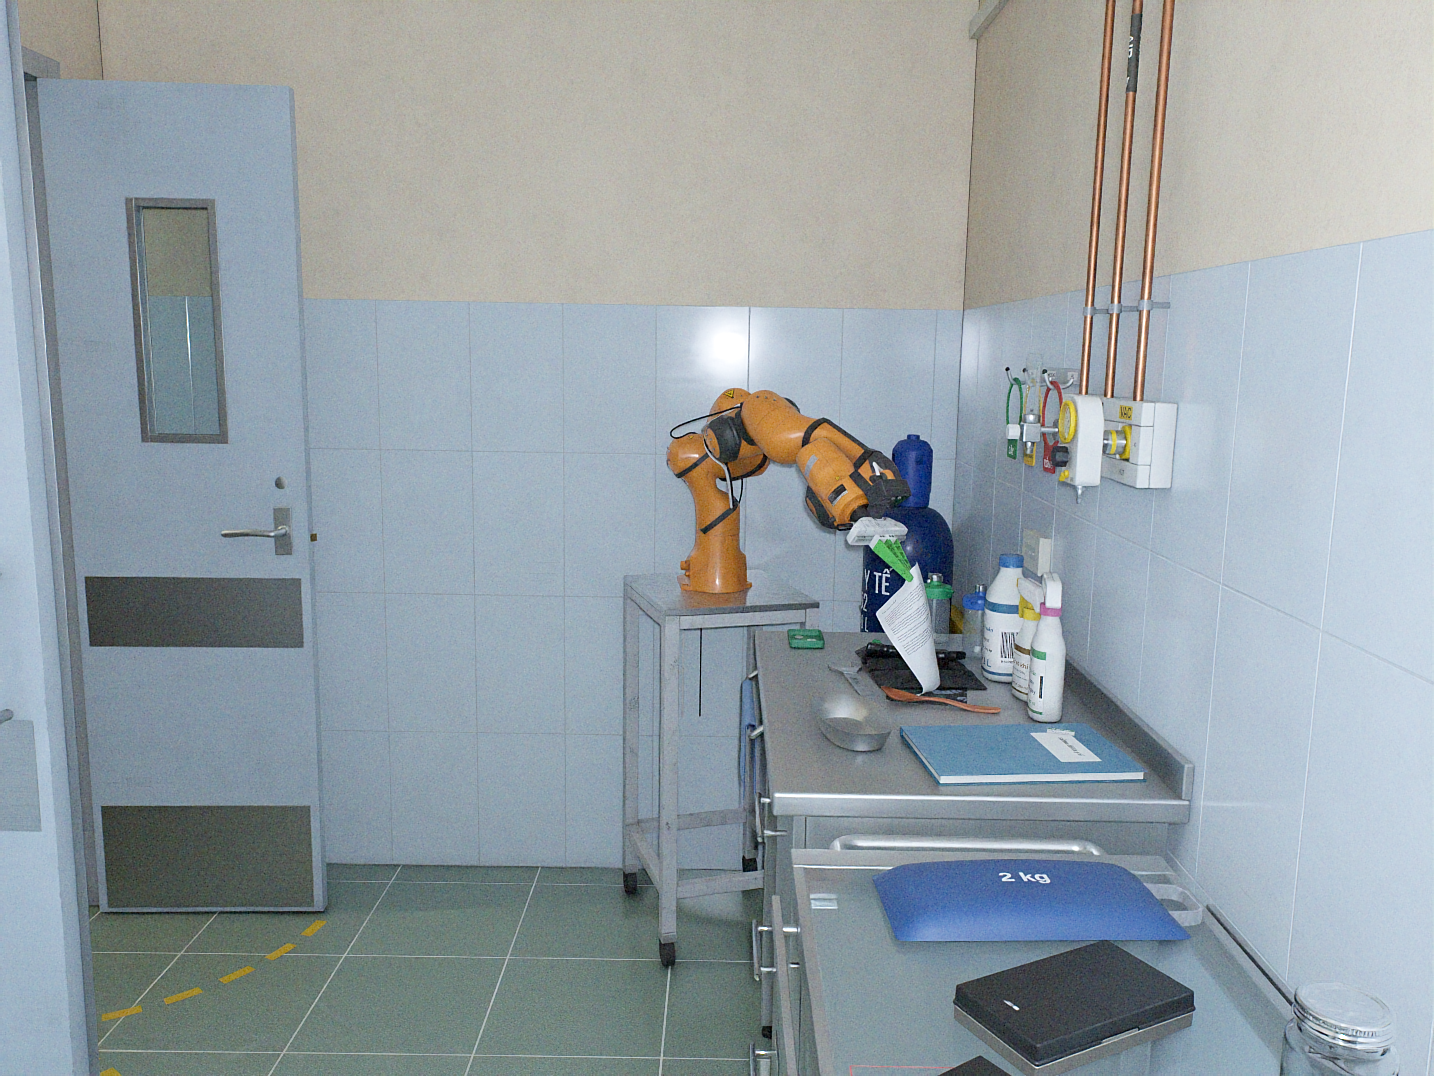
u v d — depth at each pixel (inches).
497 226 121.31
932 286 122.16
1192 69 63.23
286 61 118.75
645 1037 100.26
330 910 121.81
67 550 116.08
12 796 71.82
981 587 88.34
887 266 121.84
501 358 123.46
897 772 64.60
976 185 117.36
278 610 115.66
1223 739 57.68
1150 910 49.84
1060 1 88.77
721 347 123.20
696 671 128.96
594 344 123.19
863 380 123.71
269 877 120.16
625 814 124.39
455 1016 102.95
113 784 118.08
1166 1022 42.62
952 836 61.14
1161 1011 42.42
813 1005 44.34
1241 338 56.45
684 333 122.97
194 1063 95.85
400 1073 94.85
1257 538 54.40
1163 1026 42.59
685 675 129.04
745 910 123.18
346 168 120.42
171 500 113.62
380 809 131.69
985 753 66.07
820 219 121.09
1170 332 65.41
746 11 117.82
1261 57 55.10
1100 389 77.36
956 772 62.99
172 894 120.12
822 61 118.57
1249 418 55.44
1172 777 62.61
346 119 119.64
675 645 106.42
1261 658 53.80
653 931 118.43
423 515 126.22
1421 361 41.94
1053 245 89.31
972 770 63.33
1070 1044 40.34
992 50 111.40
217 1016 102.51
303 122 119.71
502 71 118.83
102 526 113.82
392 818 131.85
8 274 66.71
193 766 118.05
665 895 110.15
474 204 120.96
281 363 111.83
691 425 124.54
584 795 131.35
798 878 54.96
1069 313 84.62
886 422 124.43
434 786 131.23
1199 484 61.08
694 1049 98.67
